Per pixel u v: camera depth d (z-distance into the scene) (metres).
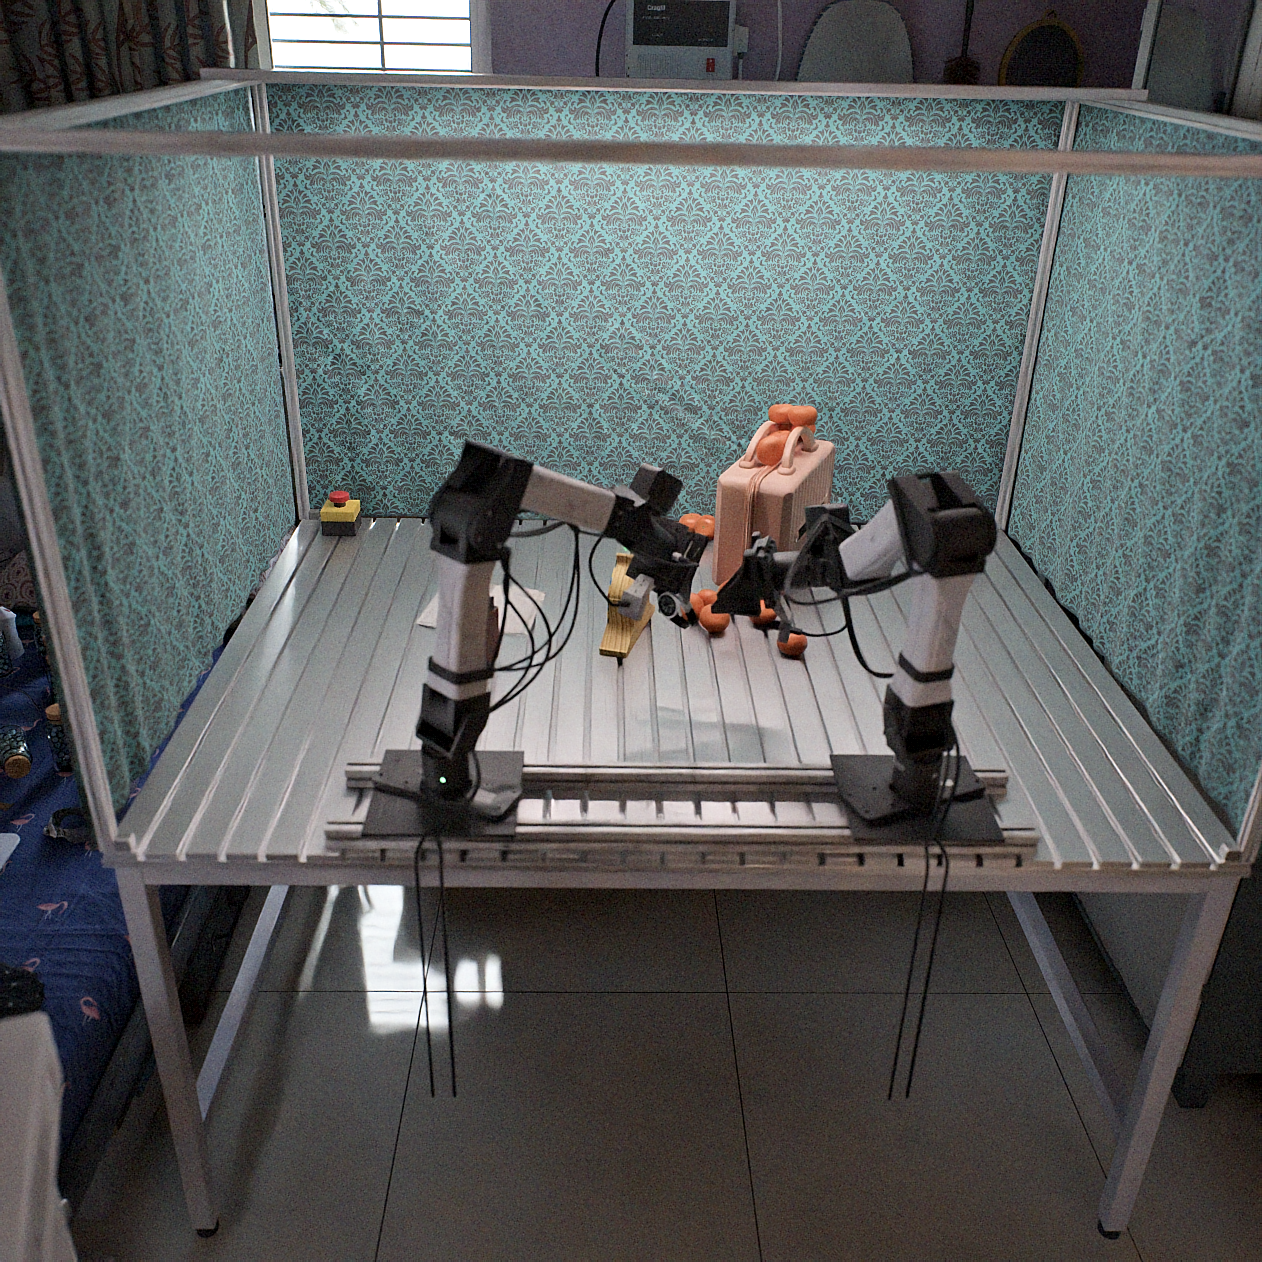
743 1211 1.965
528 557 2.398
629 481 2.546
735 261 2.337
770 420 2.491
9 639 2.566
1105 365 2.076
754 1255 1.896
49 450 1.406
